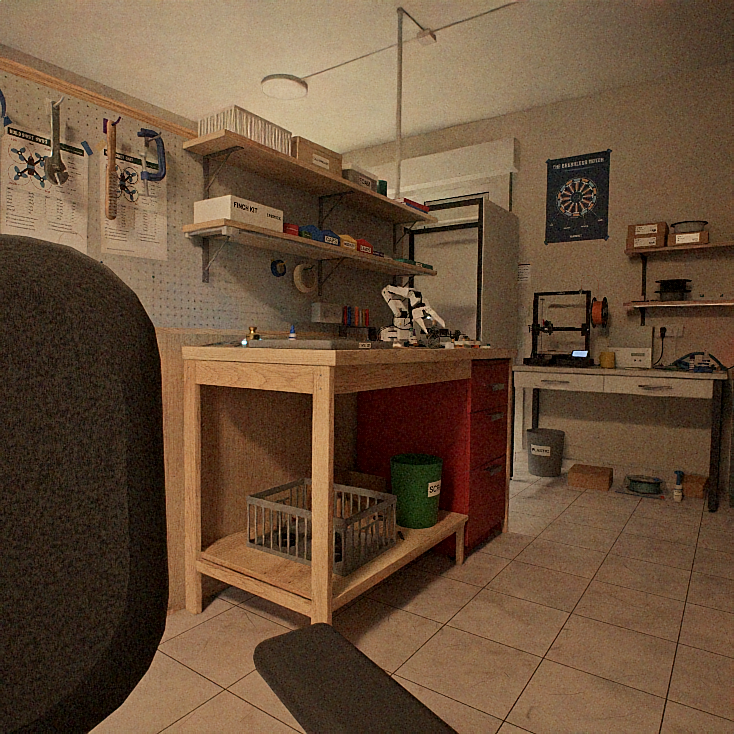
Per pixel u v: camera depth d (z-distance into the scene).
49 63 3.255
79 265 0.418
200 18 2.800
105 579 0.408
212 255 1.768
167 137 1.612
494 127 4.006
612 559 2.165
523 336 3.912
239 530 1.905
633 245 3.274
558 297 3.771
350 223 2.385
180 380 1.681
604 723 1.216
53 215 1.348
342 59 3.209
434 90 3.594
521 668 1.428
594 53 3.089
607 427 3.606
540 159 3.815
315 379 1.369
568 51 3.074
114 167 1.438
